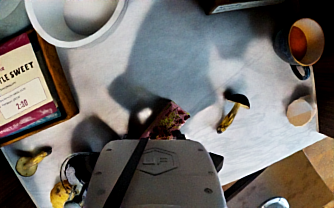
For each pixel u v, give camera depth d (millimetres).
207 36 228
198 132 253
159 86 238
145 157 137
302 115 226
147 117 245
